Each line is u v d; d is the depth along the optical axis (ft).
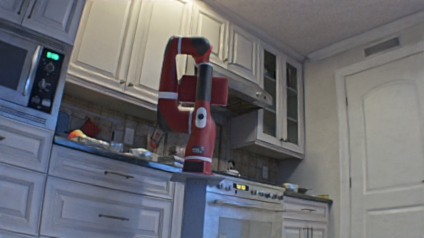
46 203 4.942
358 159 9.661
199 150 5.547
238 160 10.700
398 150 8.759
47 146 5.169
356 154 9.759
